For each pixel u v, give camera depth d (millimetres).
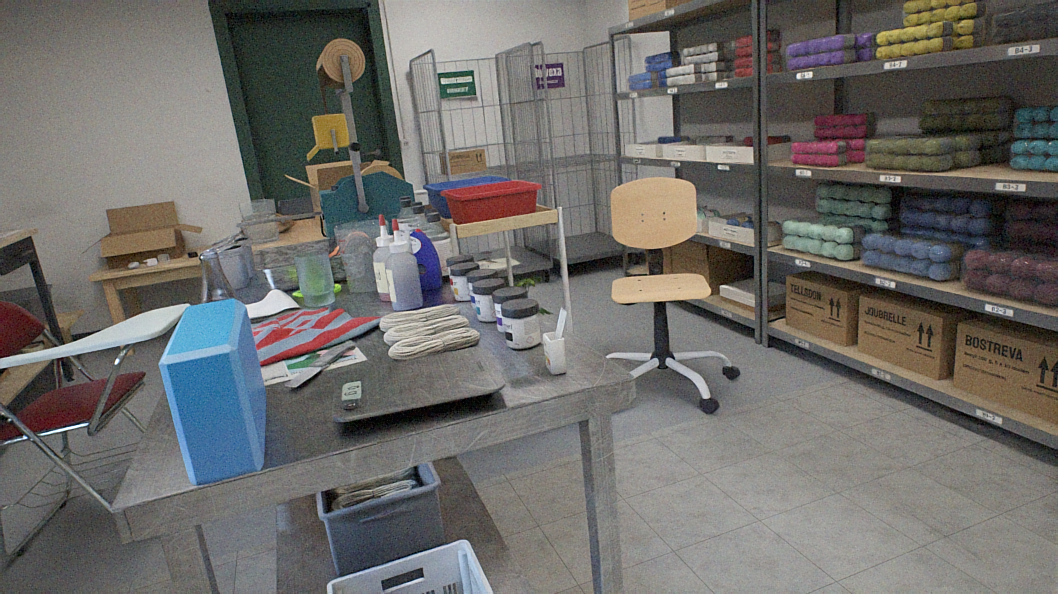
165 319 2122
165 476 744
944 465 2172
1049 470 2088
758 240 3203
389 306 1344
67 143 4368
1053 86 2316
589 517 954
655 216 3006
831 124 2879
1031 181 1985
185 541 735
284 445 789
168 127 4550
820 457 2292
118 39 4341
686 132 4429
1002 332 2247
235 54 4760
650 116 4812
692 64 3543
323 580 1622
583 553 1929
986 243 2441
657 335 2885
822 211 3127
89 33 4280
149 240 4219
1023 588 1634
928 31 2235
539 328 1114
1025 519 1878
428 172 5244
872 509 1990
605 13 5143
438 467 2093
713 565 1825
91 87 4347
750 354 3237
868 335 2772
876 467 2200
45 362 3551
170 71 4483
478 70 5207
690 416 2679
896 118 2922
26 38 4172
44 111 4287
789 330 3163
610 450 912
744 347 3332
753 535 1930
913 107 2835
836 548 1841
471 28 5118
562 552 1943
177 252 4346
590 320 3994
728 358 3217
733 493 2140
